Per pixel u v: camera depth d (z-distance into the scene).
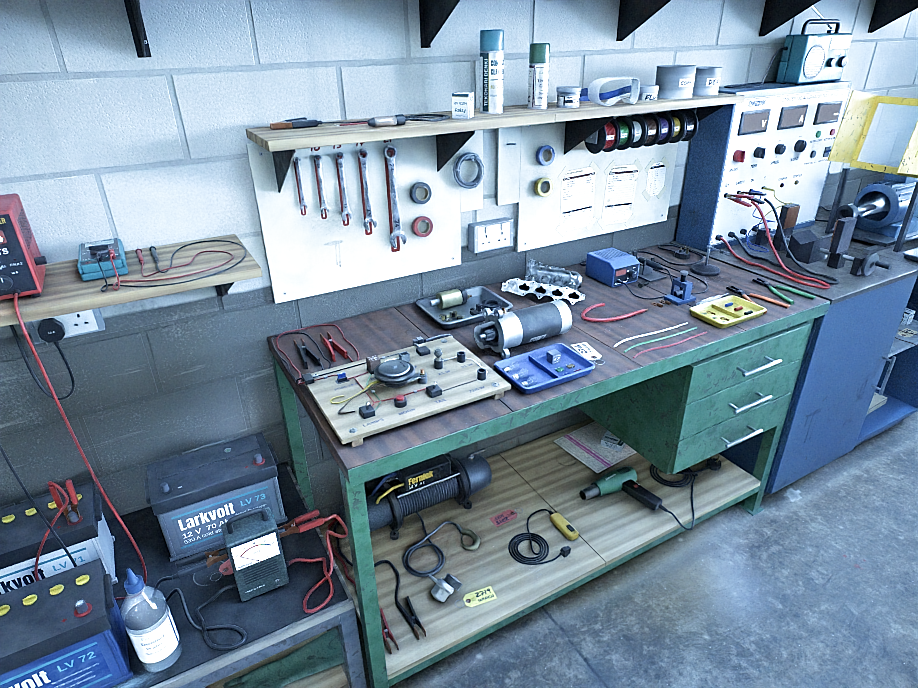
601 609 1.937
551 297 1.931
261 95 1.459
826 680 1.716
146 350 1.574
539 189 1.931
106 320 1.494
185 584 1.489
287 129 1.412
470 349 1.628
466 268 1.971
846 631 1.853
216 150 1.459
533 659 1.788
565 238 2.104
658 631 1.864
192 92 1.385
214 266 1.315
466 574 1.872
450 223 1.848
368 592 1.415
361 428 1.267
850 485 2.434
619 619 1.903
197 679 1.302
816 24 2.318
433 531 2.012
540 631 1.870
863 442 2.681
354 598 1.800
